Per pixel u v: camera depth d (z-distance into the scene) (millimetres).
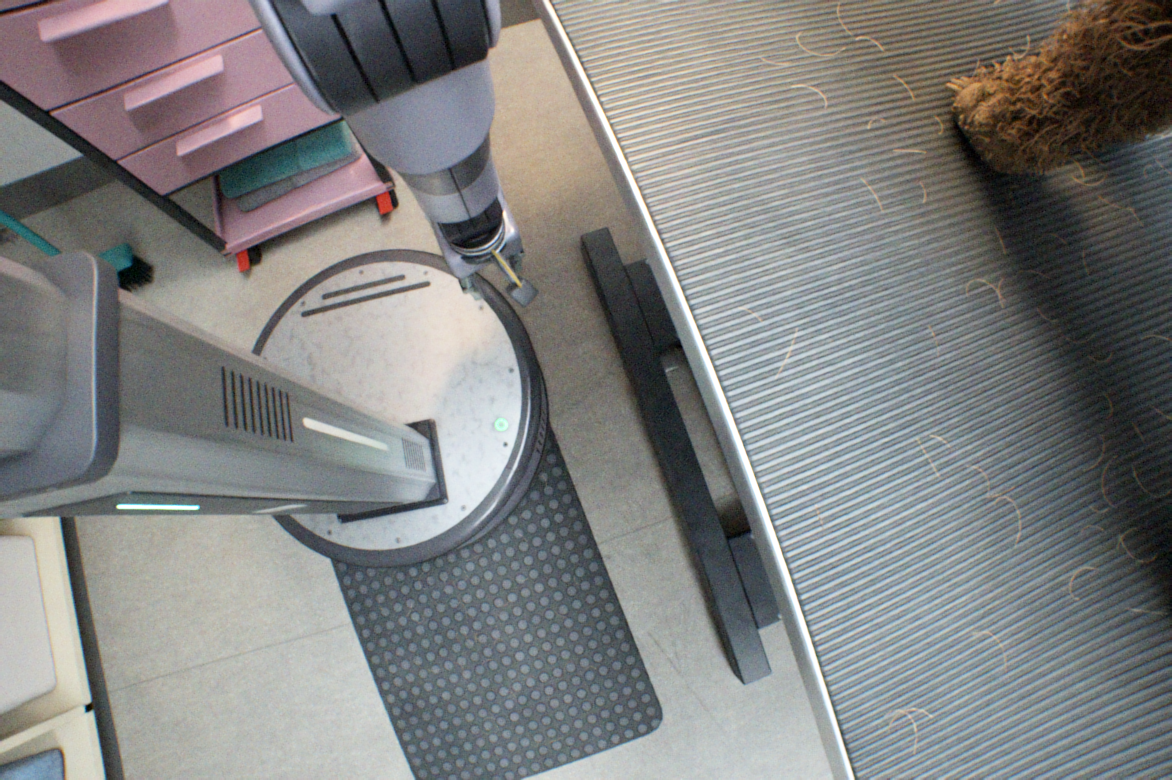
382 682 1044
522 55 1316
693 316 311
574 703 1037
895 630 277
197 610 1075
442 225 480
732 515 1110
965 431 297
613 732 1025
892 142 332
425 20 175
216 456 316
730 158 328
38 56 593
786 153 329
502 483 861
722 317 310
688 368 1165
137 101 673
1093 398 300
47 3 551
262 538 1105
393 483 664
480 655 1055
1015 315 310
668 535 1105
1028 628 275
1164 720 265
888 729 267
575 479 1126
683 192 324
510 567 1087
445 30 182
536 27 1334
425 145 263
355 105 201
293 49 167
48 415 209
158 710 1034
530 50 1319
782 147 330
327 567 1095
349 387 889
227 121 798
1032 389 301
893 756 264
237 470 345
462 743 1022
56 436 211
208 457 309
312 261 1217
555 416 1149
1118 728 264
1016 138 282
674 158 328
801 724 1029
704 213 321
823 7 354
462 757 1016
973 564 283
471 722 1030
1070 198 326
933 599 280
